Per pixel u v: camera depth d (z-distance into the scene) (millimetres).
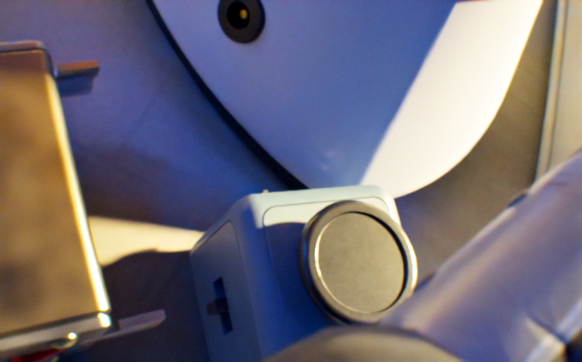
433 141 146
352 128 136
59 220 101
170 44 154
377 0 120
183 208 144
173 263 138
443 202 176
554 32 228
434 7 118
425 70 127
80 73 124
